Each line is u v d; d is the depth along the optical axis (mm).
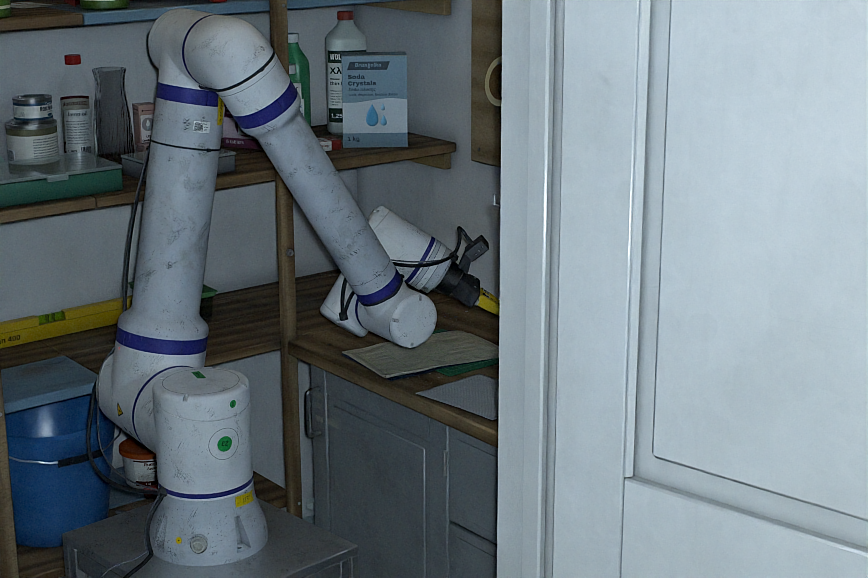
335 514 3190
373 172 3596
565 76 1667
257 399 3613
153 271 2542
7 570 2835
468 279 2846
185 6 2833
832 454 1552
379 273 2626
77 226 3216
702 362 1635
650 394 1701
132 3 2881
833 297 1512
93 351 3068
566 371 1757
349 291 2760
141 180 2600
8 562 2833
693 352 1640
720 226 1583
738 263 1578
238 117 2438
